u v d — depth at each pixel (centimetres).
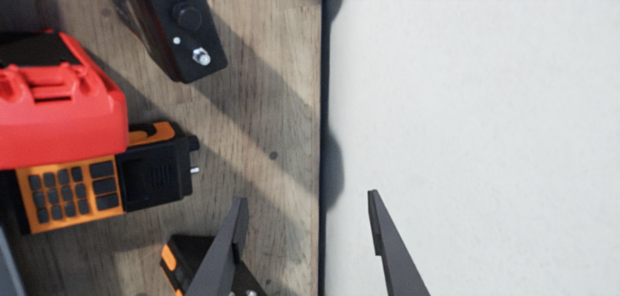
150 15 35.2
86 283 54.7
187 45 36.2
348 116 58.9
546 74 37.0
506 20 38.7
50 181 44.7
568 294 40.1
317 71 57.5
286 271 67.8
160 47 36.5
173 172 49.3
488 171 43.6
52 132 33.6
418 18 46.0
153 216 55.2
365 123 56.5
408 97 49.6
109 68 47.1
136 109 49.7
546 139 38.3
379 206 21.9
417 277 17.7
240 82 53.6
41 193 44.8
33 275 51.7
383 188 56.7
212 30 36.6
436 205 50.1
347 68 56.8
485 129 42.8
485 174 44.0
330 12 56.9
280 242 65.2
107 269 55.2
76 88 34.1
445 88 45.4
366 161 58.1
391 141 53.5
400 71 49.7
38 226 46.1
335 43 57.5
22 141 33.1
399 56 49.3
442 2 43.3
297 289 70.2
